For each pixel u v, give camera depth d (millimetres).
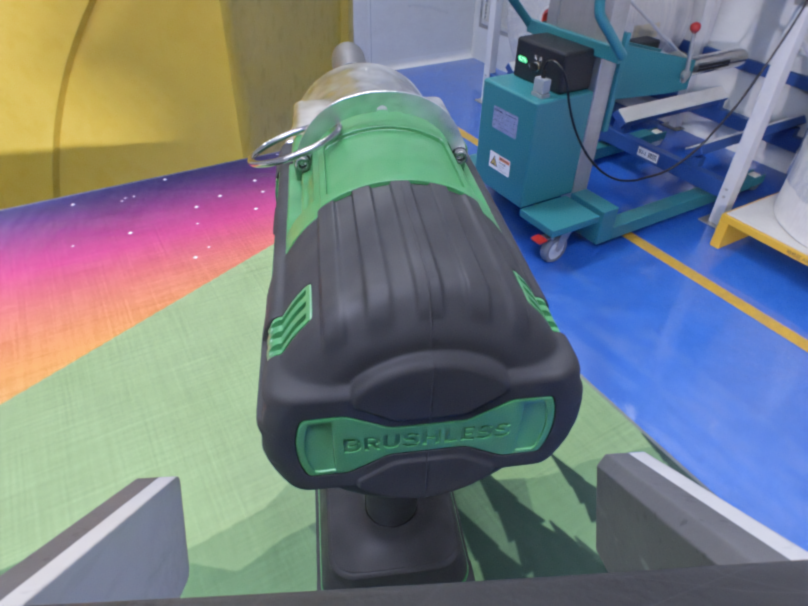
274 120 1057
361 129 171
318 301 120
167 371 436
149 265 544
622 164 2483
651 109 2375
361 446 125
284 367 119
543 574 320
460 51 3662
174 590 97
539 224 1782
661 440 1319
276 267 149
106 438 386
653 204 2045
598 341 1582
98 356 447
